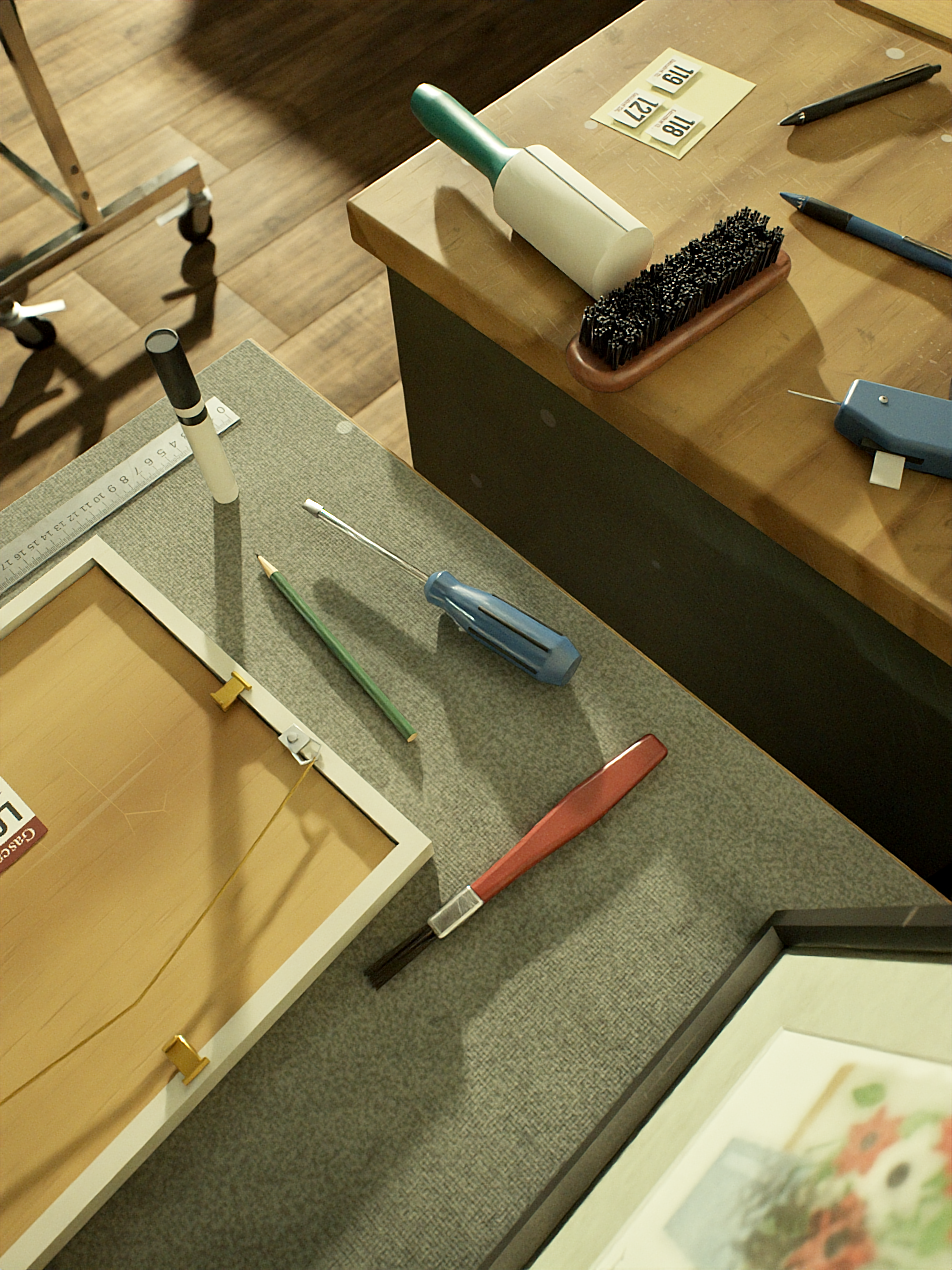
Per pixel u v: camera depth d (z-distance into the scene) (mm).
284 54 2249
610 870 509
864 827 753
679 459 594
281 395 664
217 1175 448
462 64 2215
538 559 861
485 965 488
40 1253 415
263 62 2236
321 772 519
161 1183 447
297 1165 449
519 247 654
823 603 602
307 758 520
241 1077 467
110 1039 460
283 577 590
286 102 2166
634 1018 475
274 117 2143
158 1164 451
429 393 802
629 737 543
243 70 2224
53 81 2222
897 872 505
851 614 589
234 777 519
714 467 574
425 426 849
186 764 523
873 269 636
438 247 655
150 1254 434
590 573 806
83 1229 439
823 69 734
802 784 533
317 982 486
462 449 826
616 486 687
